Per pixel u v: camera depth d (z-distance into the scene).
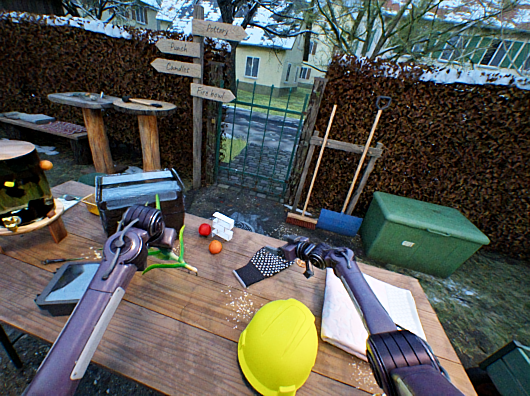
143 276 0.819
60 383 0.300
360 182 2.294
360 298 0.477
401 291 0.869
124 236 0.421
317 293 0.856
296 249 0.743
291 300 0.646
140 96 3.020
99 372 1.137
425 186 2.411
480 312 1.787
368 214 2.359
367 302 0.460
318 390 0.589
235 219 2.441
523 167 2.111
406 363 0.332
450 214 2.027
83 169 2.865
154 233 0.487
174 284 0.807
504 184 2.283
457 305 1.818
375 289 0.858
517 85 1.827
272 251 0.801
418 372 0.289
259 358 0.537
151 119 2.282
